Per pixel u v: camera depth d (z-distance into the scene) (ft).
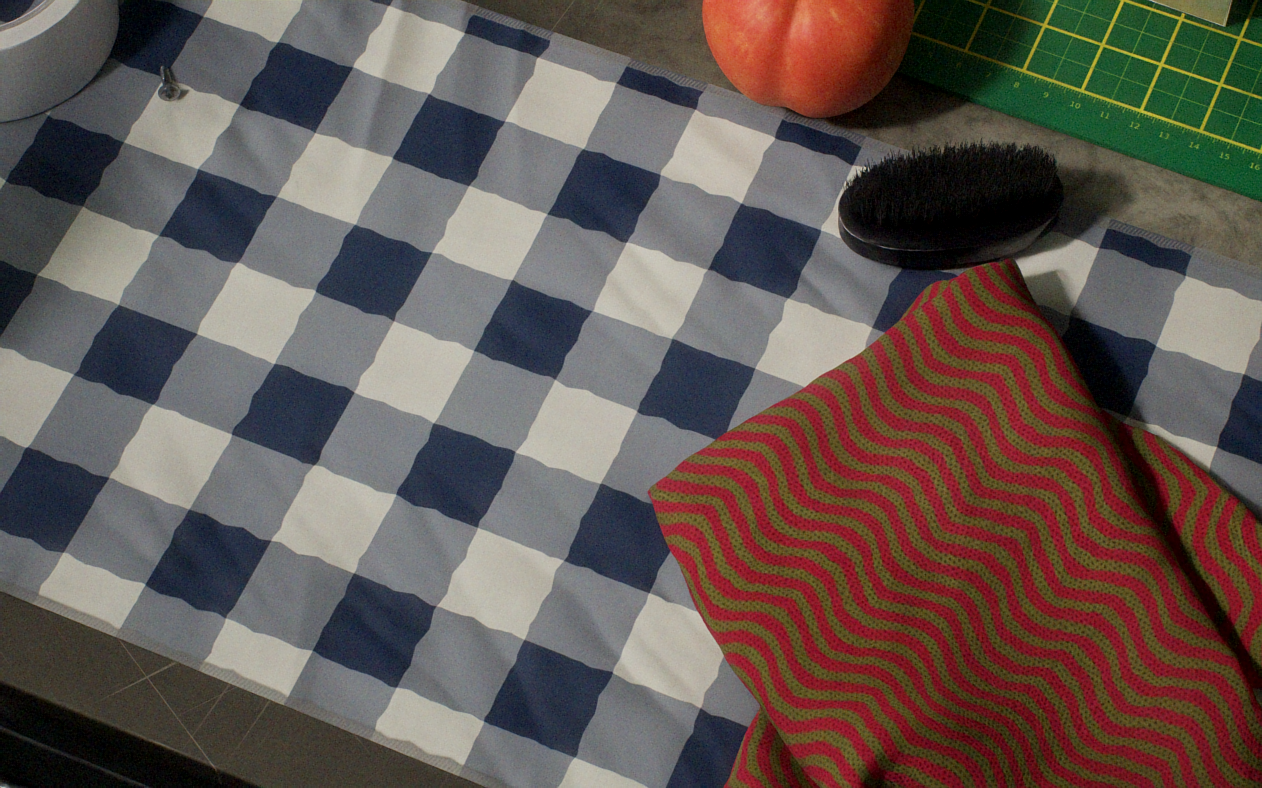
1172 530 3.468
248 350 3.644
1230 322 3.643
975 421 3.490
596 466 3.549
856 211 3.651
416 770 3.346
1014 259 3.696
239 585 3.472
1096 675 3.369
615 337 3.646
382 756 3.356
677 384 3.608
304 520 3.516
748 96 3.745
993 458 3.465
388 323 3.662
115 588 3.472
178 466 3.558
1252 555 3.425
